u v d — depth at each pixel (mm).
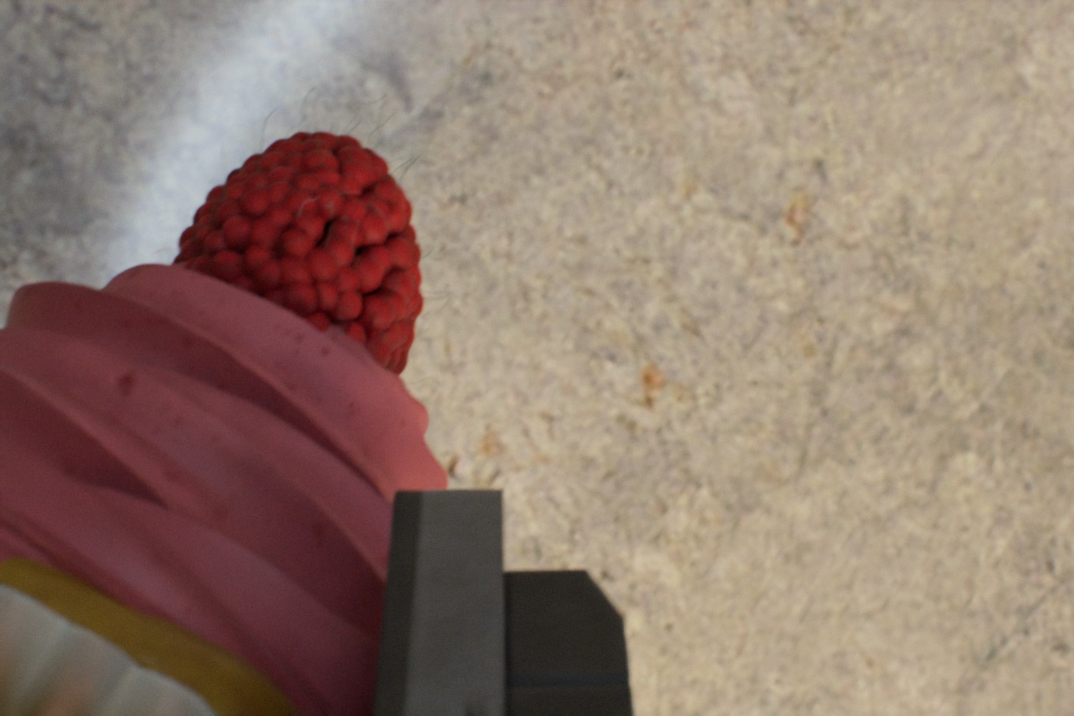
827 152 256
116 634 101
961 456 258
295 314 135
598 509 251
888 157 257
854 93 256
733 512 254
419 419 143
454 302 249
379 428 132
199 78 245
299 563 118
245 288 135
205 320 129
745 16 254
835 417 256
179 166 245
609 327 252
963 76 258
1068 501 260
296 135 146
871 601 256
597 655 101
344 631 112
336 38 247
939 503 257
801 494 255
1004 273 259
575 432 251
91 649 99
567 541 251
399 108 248
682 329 253
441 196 249
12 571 102
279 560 117
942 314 258
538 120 251
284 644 110
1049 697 259
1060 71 260
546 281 251
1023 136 259
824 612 255
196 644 104
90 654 99
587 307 251
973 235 258
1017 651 259
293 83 247
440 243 249
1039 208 259
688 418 253
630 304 252
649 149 253
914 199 257
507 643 102
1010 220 259
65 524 106
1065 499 260
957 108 258
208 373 126
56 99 243
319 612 112
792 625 255
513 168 250
